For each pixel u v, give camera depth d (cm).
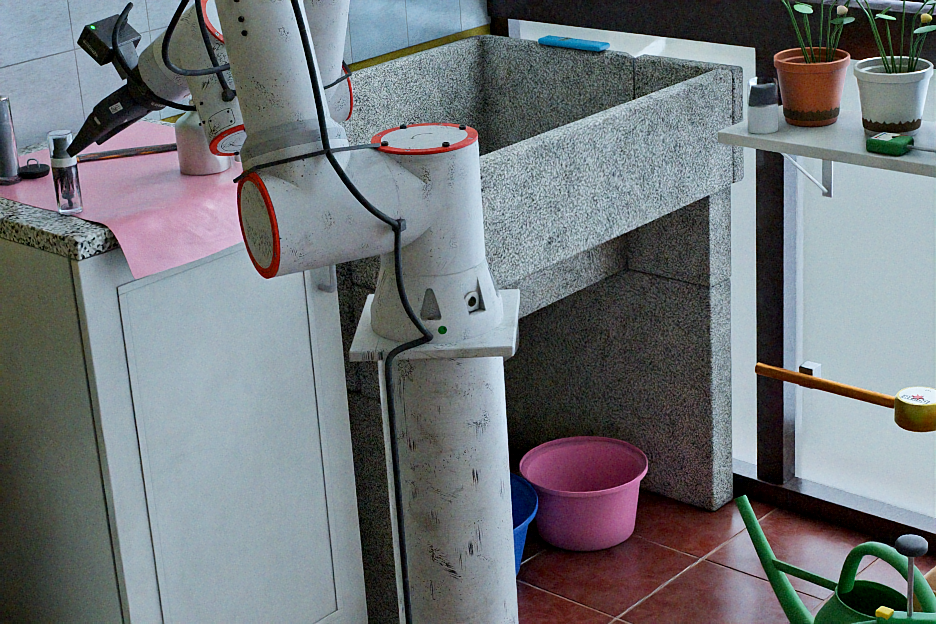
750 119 293.4
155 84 223.5
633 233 332.5
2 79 273.4
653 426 344.0
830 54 294.2
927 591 257.9
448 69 342.5
